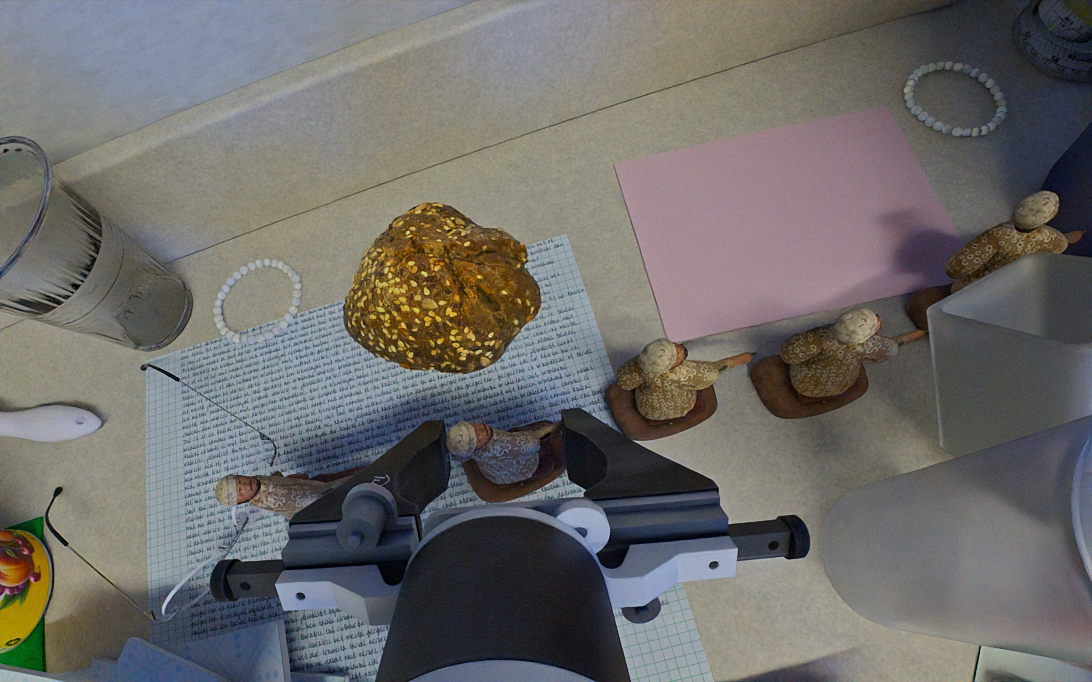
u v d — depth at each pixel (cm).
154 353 34.3
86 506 31.4
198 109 28.0
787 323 28.6
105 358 34.8
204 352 33.6
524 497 27.8
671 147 33.4
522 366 30.1
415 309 28.0
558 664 8.7
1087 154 24.0
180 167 29.7
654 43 31.1
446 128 32.8
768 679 23.5
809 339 22.3
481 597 10.1
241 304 34.4
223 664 25.4
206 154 29.4
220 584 15.1
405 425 30.0
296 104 28.3
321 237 35.2
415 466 20.3
